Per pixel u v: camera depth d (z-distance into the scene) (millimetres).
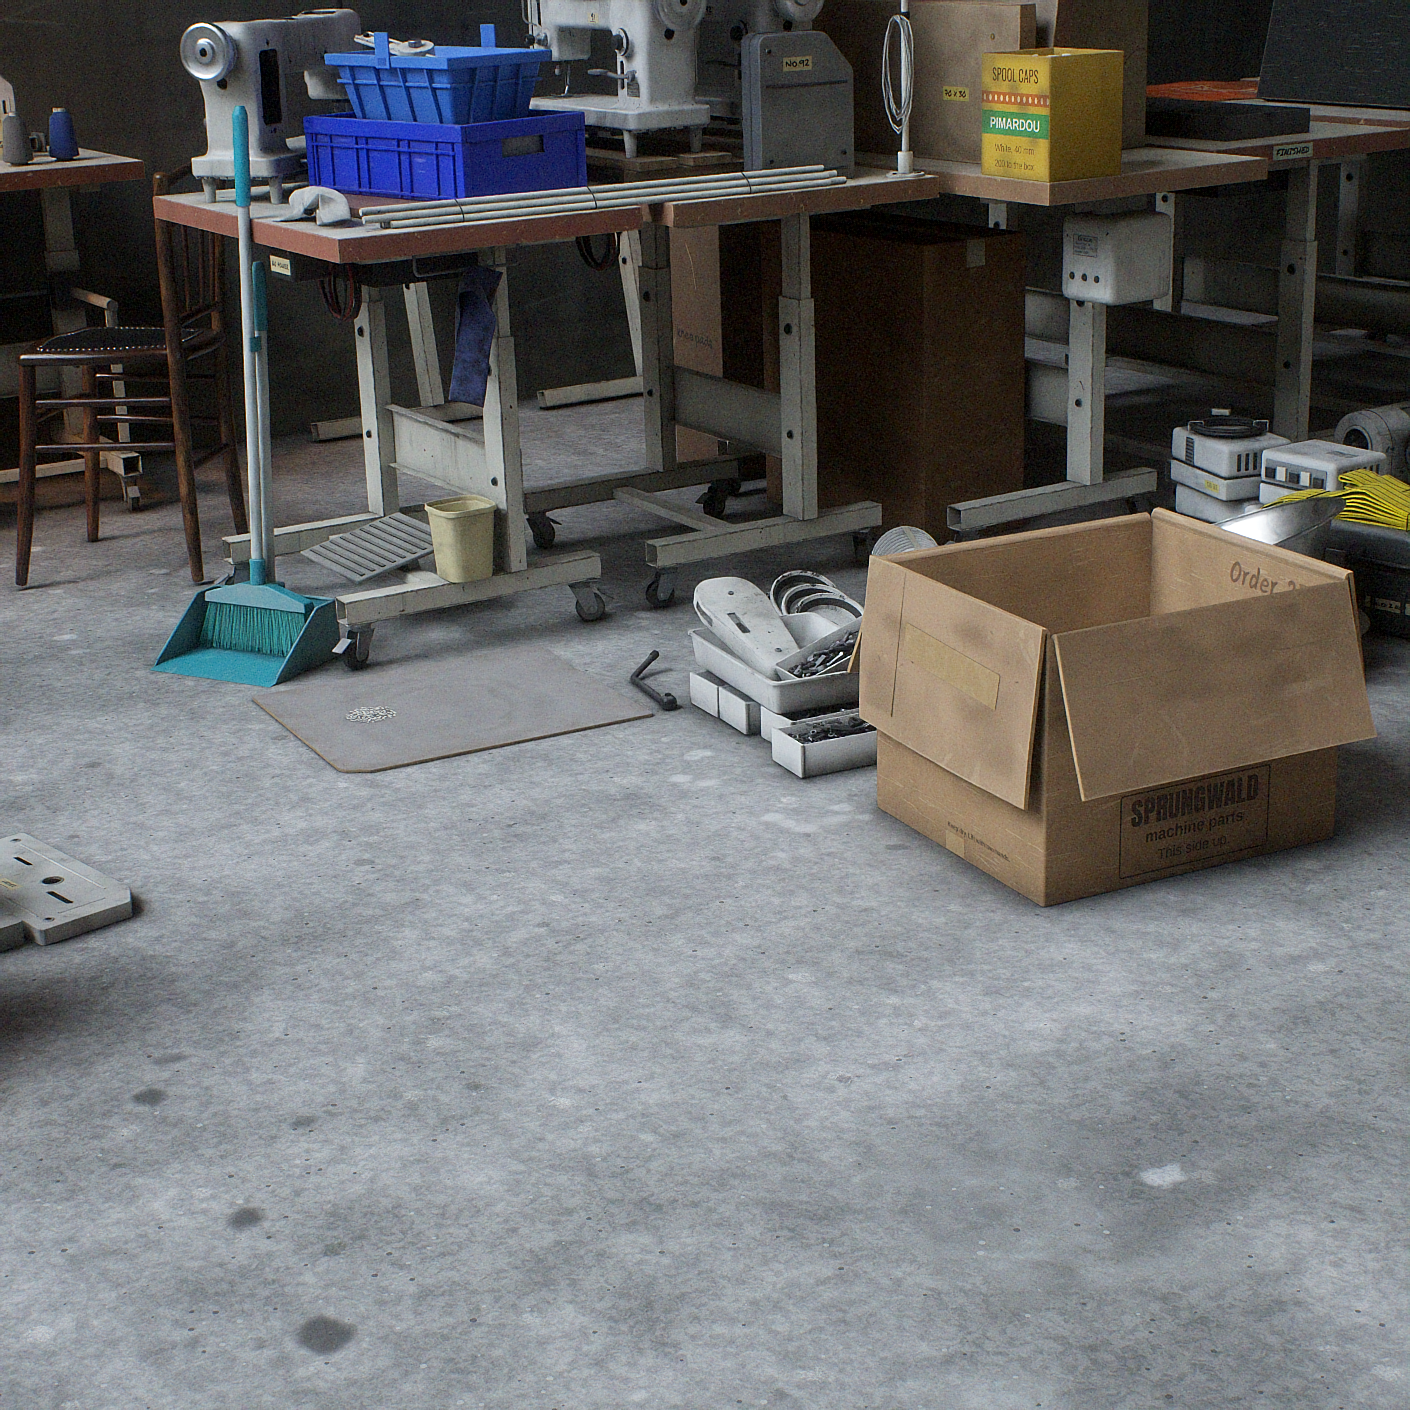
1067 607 3630
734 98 4601
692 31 4418
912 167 4514
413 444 4741
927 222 5111
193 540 4863
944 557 3507
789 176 4372
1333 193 8078
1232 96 5940
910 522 4997
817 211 4551
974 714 3231
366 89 4347
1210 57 7639
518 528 4392
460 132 4115
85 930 3233
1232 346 5367
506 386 4305
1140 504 5020
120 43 5799
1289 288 5134
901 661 3393
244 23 4337
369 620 4292
